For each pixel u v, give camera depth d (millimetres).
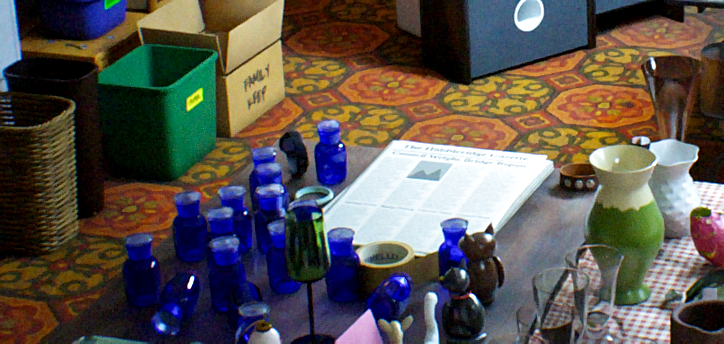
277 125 5542
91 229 4902
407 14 6265
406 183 3276
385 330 2587
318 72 5950
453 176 3298
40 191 4698
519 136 5410
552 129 5452
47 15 5615
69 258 4744
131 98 5105
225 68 5796
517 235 3125
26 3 5813
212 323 2865
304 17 6461
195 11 5740
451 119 5547
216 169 5248
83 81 4833
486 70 5835
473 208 3171
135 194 5104
